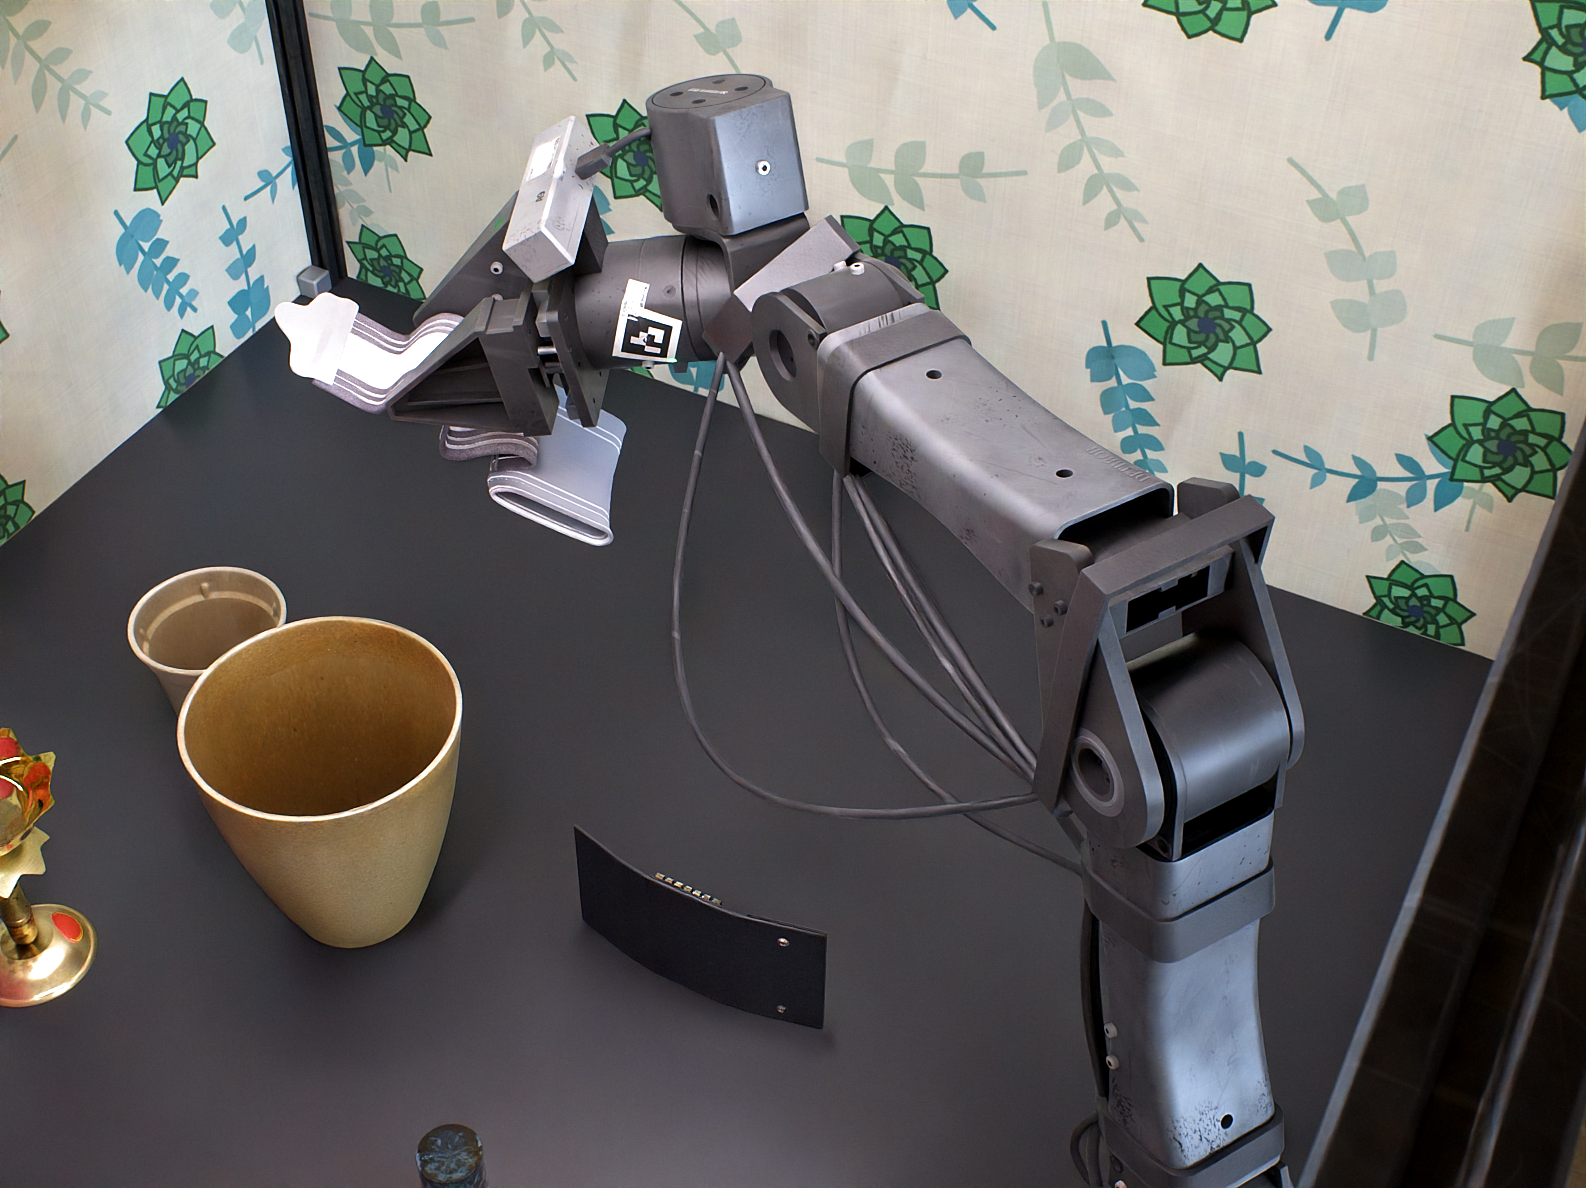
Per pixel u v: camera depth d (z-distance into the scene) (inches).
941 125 50.90
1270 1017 45.05
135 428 59.14
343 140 61.21
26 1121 42.78
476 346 39.20
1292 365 50.46
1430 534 51.68
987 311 53.86
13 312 53.16
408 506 57.00
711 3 51.85
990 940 46.46
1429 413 49.49
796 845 48.40
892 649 34.73
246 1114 42.96
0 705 51.34
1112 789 30.52
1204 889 31.76
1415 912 7.52
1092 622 29.04
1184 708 30.15
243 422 59.58
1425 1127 7.07
